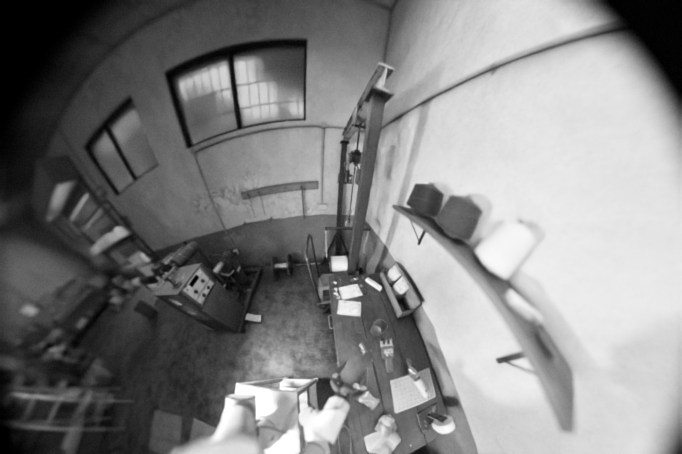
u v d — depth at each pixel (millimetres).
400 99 311
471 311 333
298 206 1382
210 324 828
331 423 204
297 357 1108
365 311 743
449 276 452
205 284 687
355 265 933
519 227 105
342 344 591
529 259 127
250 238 1522
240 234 1410
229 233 1325
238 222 1263
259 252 1765
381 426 294
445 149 278
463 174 261
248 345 1066
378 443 229
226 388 653
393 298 769
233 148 575
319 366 1077
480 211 205
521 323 98
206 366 713
